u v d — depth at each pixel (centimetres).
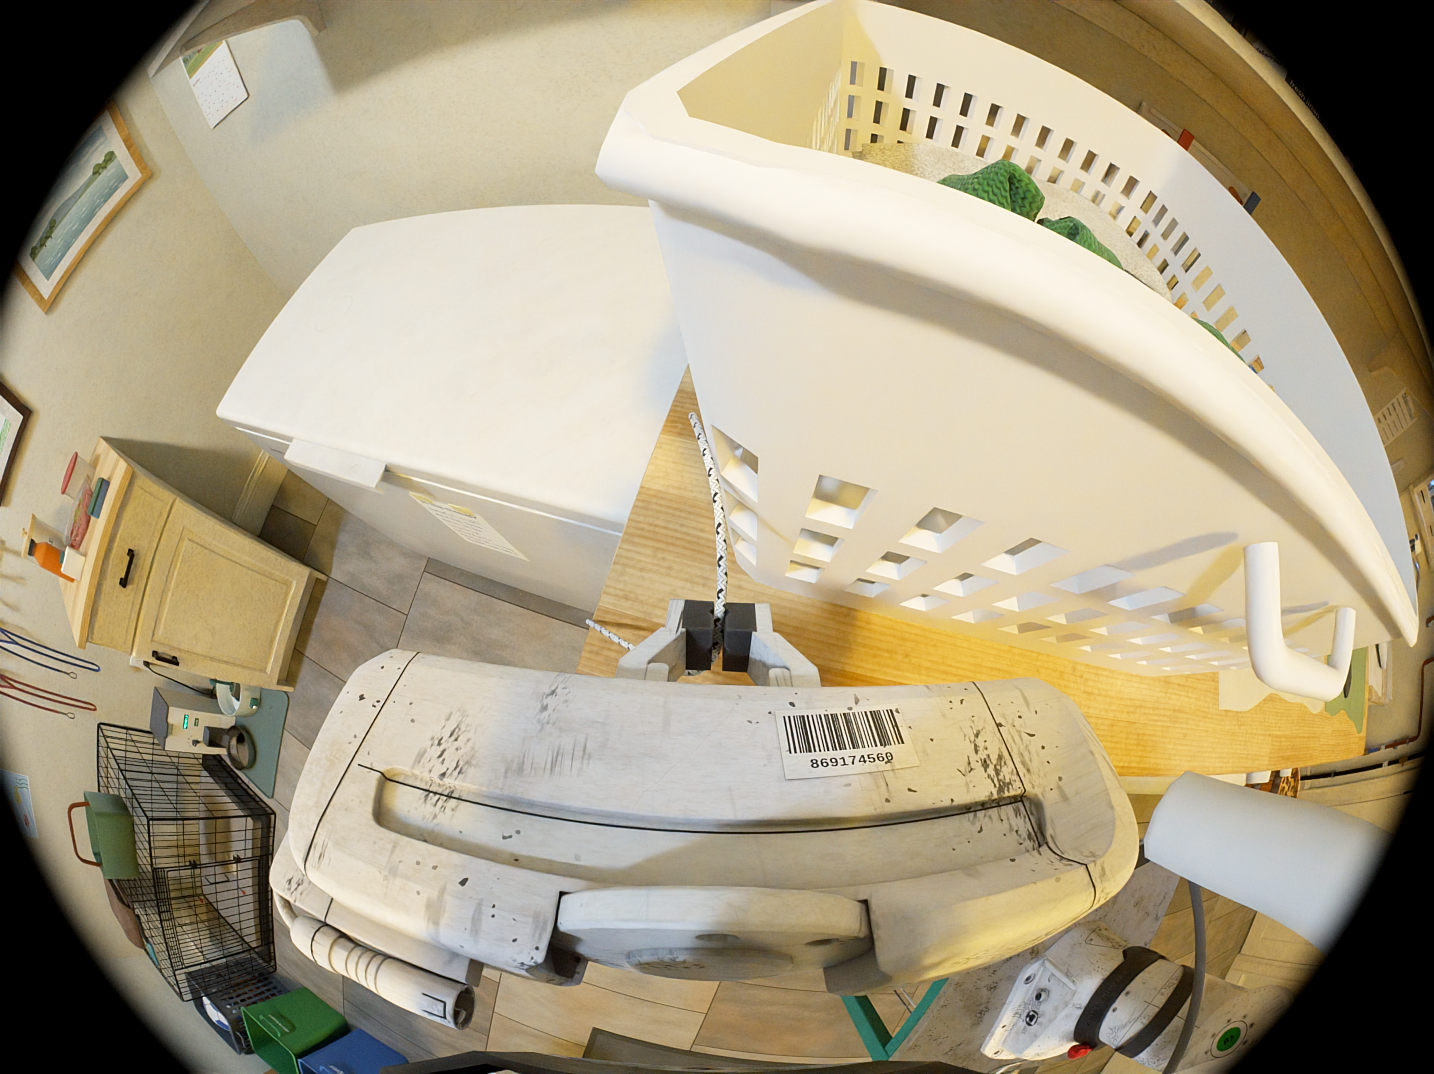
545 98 54.3
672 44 43.1
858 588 24.1
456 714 9.7
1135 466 6.9
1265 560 5.4
